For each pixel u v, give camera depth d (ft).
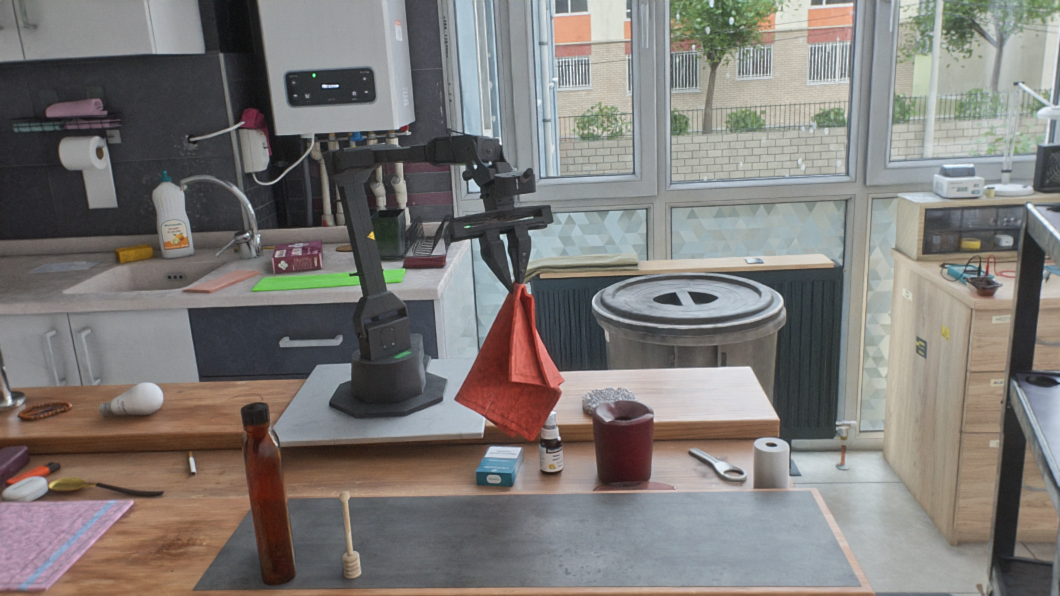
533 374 3.871
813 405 9.376
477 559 3.446
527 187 3.692
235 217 8.895
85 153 8.460
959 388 7.792
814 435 9.458
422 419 4.734
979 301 7.344
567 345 9.384
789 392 9.344
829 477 9.500
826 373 9.274
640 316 7.439
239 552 3.603
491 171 3.907
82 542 3.738
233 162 8.739
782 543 3.436
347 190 4.861
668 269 9.029
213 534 3.759
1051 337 7.449
